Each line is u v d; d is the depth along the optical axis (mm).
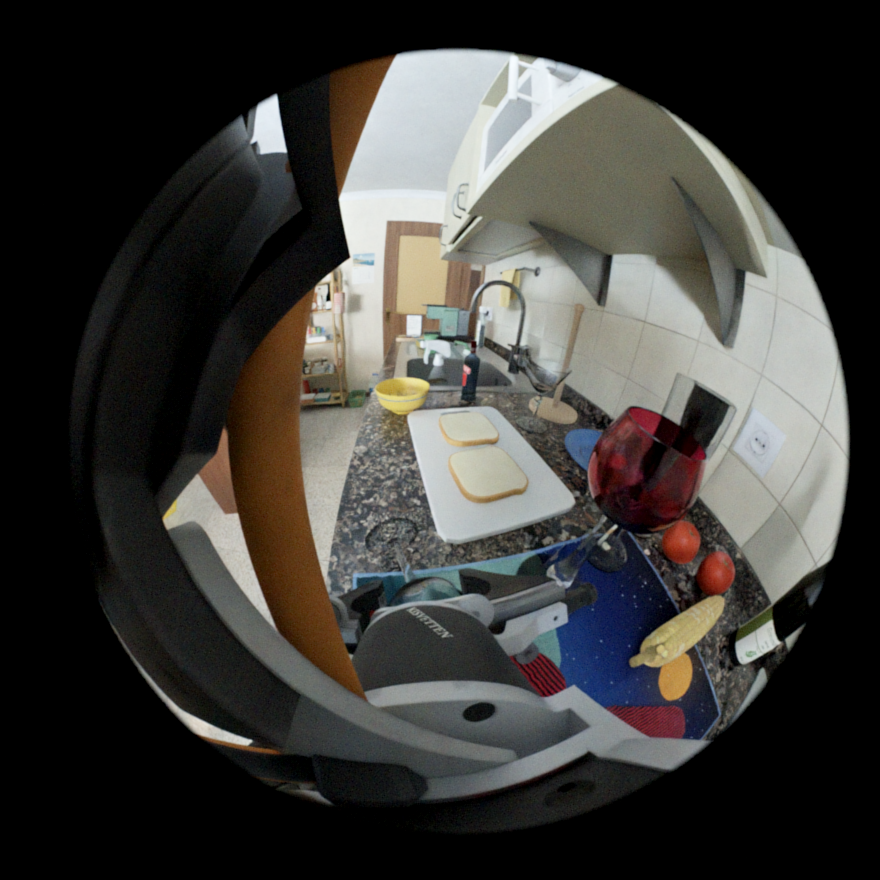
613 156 69
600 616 168
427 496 302
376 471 336
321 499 1317
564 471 375
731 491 200
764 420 130
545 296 736
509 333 1085
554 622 79
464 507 281
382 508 279
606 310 473
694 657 83
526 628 72
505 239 698
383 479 323
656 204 113
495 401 597
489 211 329
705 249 97
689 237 133
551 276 672
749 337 133
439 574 213
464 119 374
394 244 1624
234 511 1031
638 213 160
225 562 757
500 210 316
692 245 147
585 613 174
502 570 221
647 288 328
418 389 536
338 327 2115
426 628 50
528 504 292
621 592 188
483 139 198
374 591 132
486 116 150
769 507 113
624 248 316
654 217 145
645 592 181
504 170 168
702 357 246
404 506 287
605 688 99
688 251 172
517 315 977
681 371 302
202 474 806
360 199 1319
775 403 106
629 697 81
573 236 364
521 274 876
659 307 315
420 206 1514
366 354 2374
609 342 490
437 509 274
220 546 819
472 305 668
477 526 258
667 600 163
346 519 256
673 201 84
